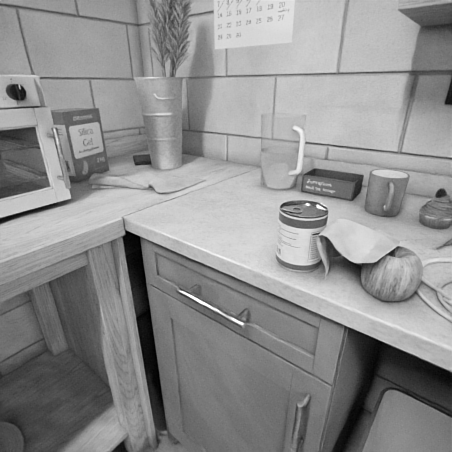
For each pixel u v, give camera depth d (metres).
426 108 0.777
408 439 0.888
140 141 1.414
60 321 1.281
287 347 0.555
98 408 1.091
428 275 0.493
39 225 0.682
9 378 1.206
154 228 0.661
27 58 1.013
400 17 0.747
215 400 0.799
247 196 0.843
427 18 0.632
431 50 0.733
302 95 0.959
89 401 1.115
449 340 0.369
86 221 0.699
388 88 0.812
